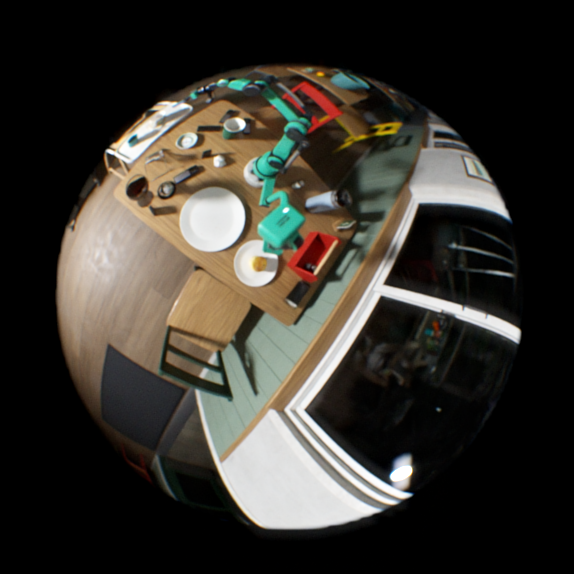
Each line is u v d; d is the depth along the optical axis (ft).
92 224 2.723
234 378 3.900
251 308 5.157
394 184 3.685
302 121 1.253
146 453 4.343
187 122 1.715
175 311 3.281
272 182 2.379
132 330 4.043
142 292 4.056
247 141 2.298
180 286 4.543
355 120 4.121
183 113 1.580
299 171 2.815
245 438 2.673
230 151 2.240
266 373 3.304
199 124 1.836
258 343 4.009
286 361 3.141
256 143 2.370
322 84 2.366
